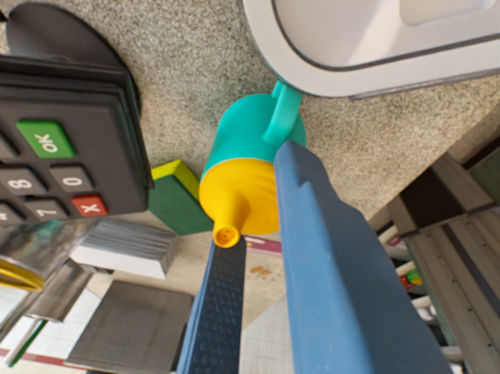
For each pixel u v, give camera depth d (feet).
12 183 0.316
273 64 0.270
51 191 0.359
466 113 0.500
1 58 0.281
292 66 0.269
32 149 0.297
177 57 0.492
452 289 1.484
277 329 8.045
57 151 0.300
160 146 0.699
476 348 1.267
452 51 0.237
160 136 0.669
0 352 6.110
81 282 1.684
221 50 0.469
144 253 1.016
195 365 0.268
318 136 0.596
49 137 0.282
